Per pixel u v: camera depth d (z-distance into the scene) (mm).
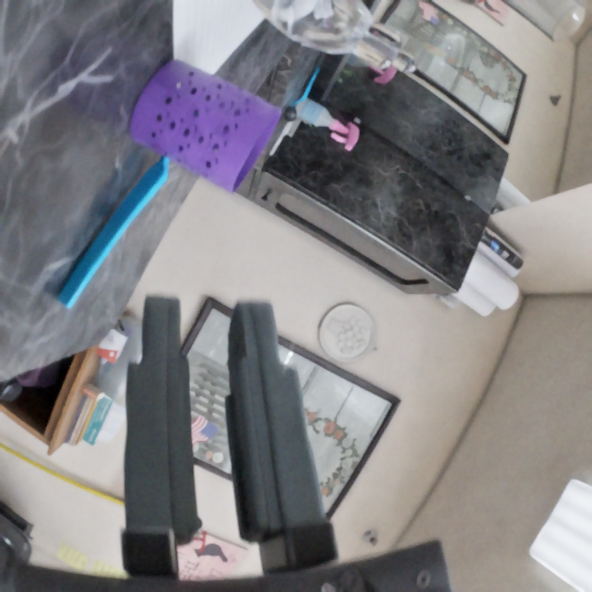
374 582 69
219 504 1656
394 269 1768
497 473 1465
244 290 1690
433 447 1818
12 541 1173
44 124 126
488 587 1087
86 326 327
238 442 117
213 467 1634
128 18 131
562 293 1612
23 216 147
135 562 66
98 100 155
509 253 1413
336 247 1691
